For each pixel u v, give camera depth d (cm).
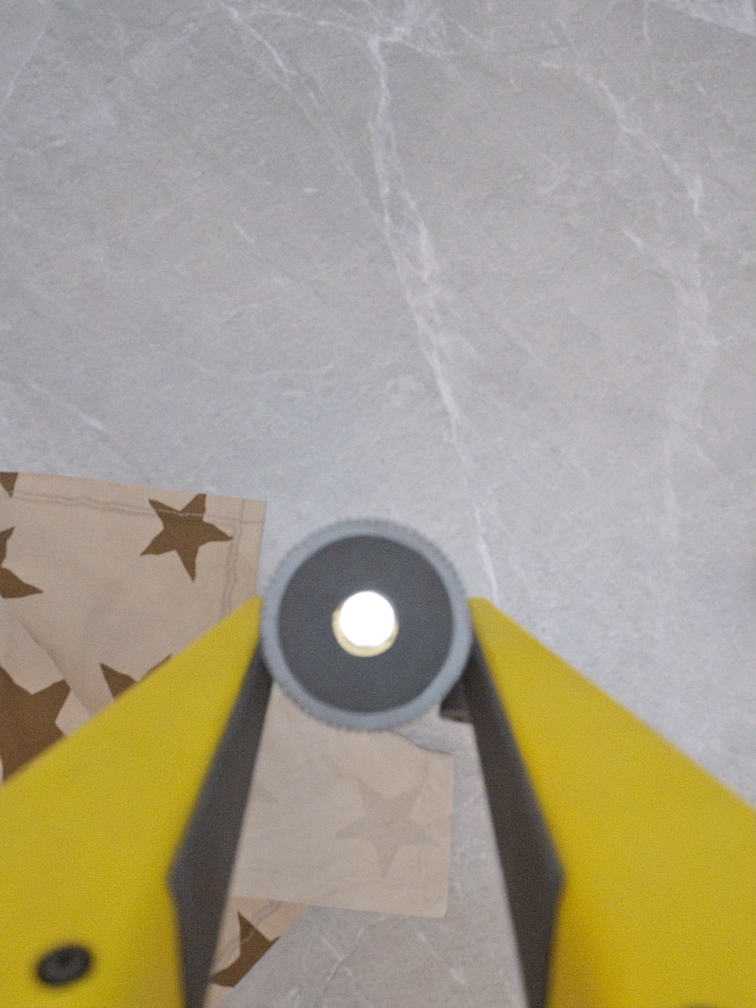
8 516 31.5
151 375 33.1
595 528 31.2
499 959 28.8
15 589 30.2
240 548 31.6
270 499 32.0
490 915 29.1
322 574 10.5
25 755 30.7
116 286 33.8
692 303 32.5
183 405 32.8
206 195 34.3
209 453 32.4
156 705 8.8
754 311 32.3
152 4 35.9
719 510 31.1
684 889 5.9
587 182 33.6
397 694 10.2
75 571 30.8
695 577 30.7
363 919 29.2
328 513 31.8
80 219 34.4
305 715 29.6
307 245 33.7
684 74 34.2
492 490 31.6
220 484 32.2
